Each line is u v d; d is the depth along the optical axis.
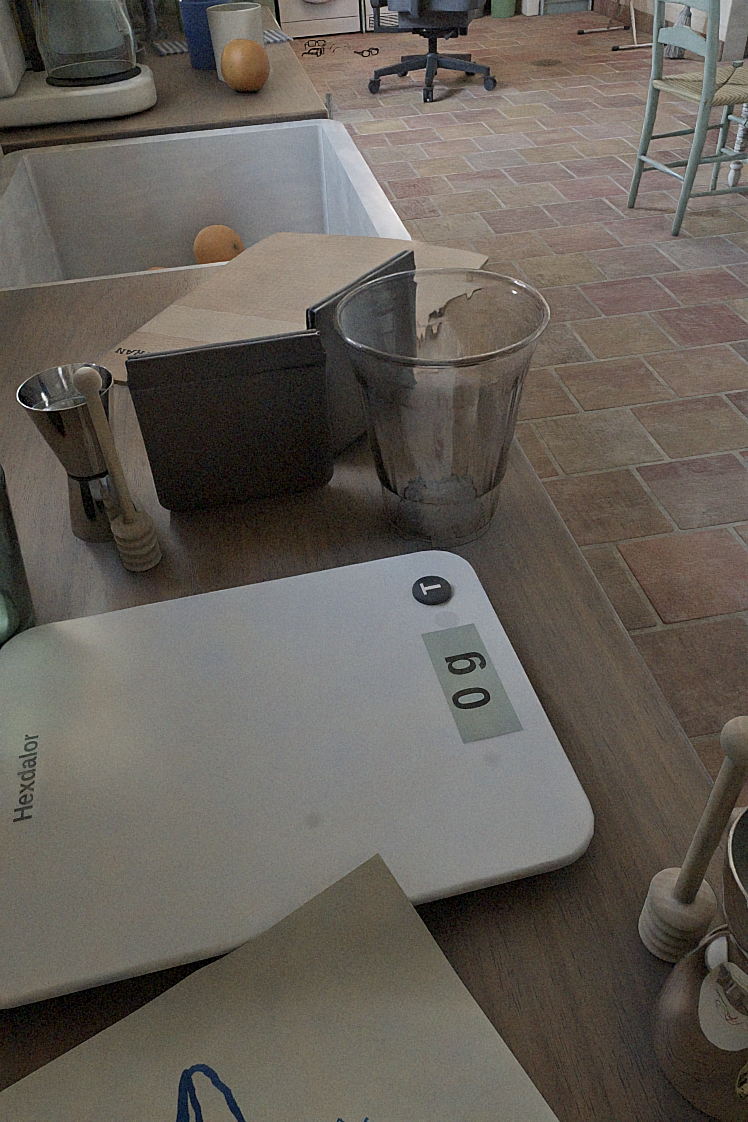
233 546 0.449
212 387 0.430
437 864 0.287
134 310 0.683
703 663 1.547
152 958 0.268
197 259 1.156
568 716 0.353
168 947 0.270
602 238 3.111
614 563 1.764
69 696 0.352
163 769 0.322
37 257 1.070
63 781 0.320
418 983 0.274
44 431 0.415
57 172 1.106
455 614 0.377
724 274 2.819
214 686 0.352
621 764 0.334
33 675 0.362
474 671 0.350
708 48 2.705
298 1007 0.270
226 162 1.135
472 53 5.697
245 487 0.471
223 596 0.393
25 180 1.076
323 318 0.449
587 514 1.892
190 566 0.439
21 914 0.281
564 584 0.414
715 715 1.457
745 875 0.218
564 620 0.396
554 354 2.462
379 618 0.377
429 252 0.735
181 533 0.460
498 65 5.381
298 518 0.465
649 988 0.270
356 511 0.467
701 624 1.620
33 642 0.377
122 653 0.369
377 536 0.449
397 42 6.118
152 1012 0.272
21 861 0.296
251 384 0.433
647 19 5.885
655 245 3.039
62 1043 0.267
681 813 0.317
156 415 0.432
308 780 0.315
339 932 0.275
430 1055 0.258
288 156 1.144
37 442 0.538
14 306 0.701
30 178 1.101
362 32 6.454
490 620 0.373
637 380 2.325
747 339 2.473
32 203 1.092
